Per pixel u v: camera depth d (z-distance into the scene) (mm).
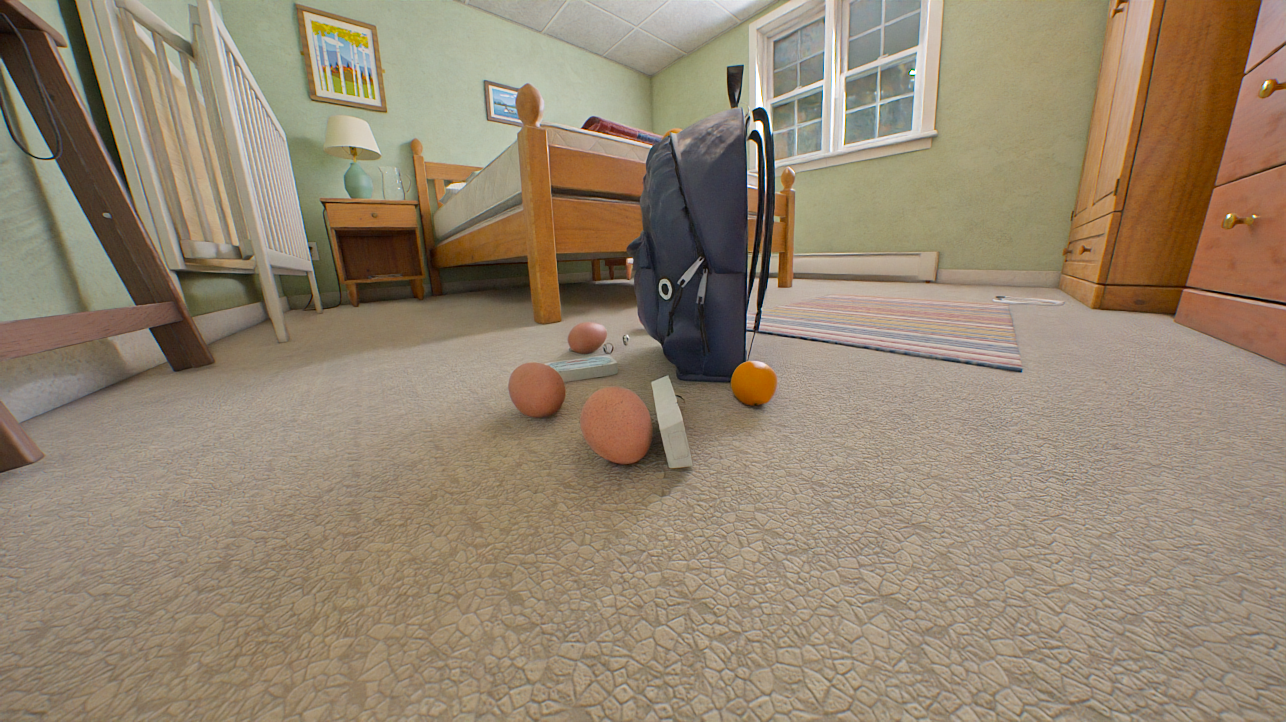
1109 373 419
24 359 393
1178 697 102
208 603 153
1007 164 1666
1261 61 539
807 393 412
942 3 1697
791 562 179
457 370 559
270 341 900
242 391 479
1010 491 217
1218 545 158
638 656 135
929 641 132
